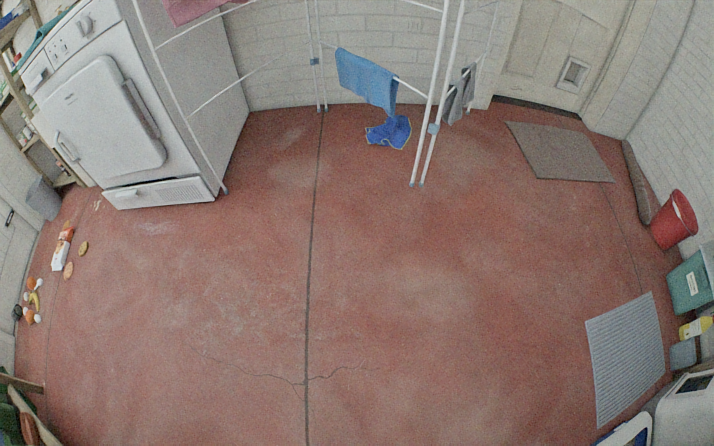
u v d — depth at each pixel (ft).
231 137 3.242
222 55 2.630
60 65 0.886
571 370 1.890
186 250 2.621
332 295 2.407
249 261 2.570
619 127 3.682
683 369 1.268
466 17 2.565
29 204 2.181
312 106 3.882
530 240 2.679
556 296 2.324
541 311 2.256
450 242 2.678
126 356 1.924
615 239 2.660
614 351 1.878
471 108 3.933
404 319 2.289
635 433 1.003
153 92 1.573
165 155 2.156
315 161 3.252
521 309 2.284
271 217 2.836
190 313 2.260
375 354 2.133
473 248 2.640
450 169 3.193
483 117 3.817
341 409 1.882
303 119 3.709
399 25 2.767
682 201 2.172
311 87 3.609
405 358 2.110
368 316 2.308
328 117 3.719
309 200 2.947
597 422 1.491
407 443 1.710
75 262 2.453
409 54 3.156
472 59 3.137
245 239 2.698
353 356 2.125
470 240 2.688
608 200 3.023
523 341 2.117
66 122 1.334
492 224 2.787
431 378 2.009
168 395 1.794
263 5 2.379
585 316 2.171
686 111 1.806
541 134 3.663
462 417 1.803
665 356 1.634
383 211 2.870
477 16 2.524
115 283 2.355
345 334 2.224
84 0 0.568
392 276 2.500
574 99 3.894
